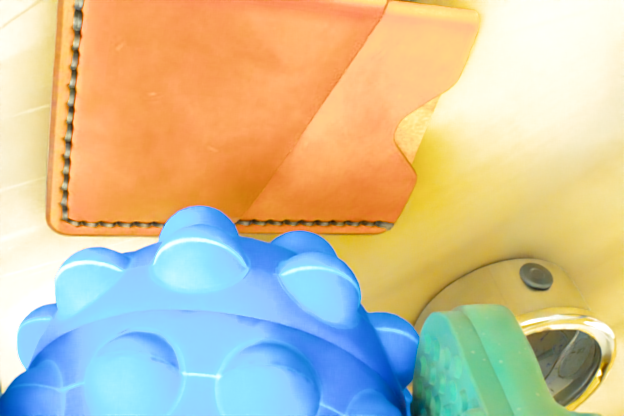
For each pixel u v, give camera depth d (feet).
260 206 0.776
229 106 0.685
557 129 0.840
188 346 0.358
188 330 0.363
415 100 0.731
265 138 0.715
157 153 0.699
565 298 0.906
